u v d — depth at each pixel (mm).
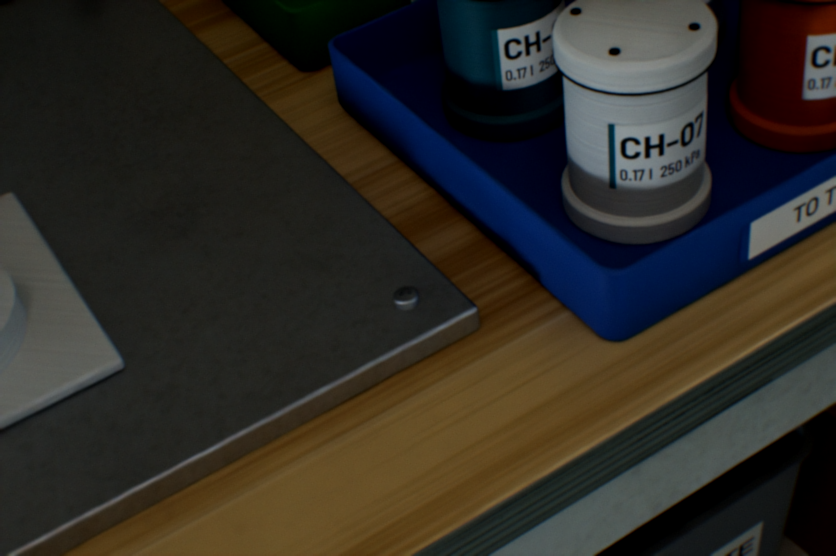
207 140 578
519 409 451
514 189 538
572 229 514
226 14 687
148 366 472
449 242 524
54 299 498
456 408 455
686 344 465
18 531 421
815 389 527
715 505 942
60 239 536
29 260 518
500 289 499
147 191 555
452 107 570
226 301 494
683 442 491
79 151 584
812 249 495
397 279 492
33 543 417
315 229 521
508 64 540
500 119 558
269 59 647
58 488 433
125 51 647
